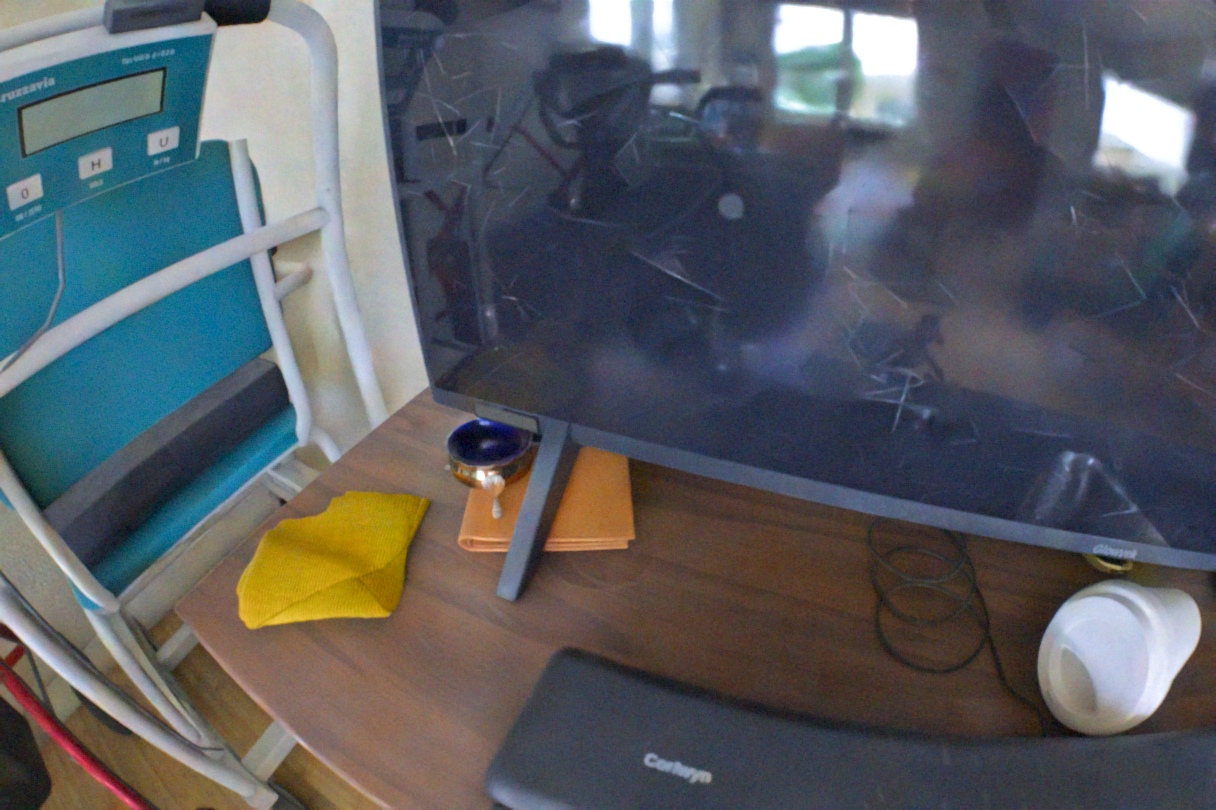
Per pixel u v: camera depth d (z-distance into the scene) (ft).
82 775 1.137
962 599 0.841
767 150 0.598
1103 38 0.323
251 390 1.738
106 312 0.782
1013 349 0.581
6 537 1.262
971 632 0.778
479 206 0.812
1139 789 0.278
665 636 0.850
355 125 1.693
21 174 0.432
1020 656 0.704
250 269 1.401
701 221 0.685
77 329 0.710
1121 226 0.427
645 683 0.587
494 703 0.725
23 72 0.312
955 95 0.461
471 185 0.796
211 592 0.834
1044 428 0.608
